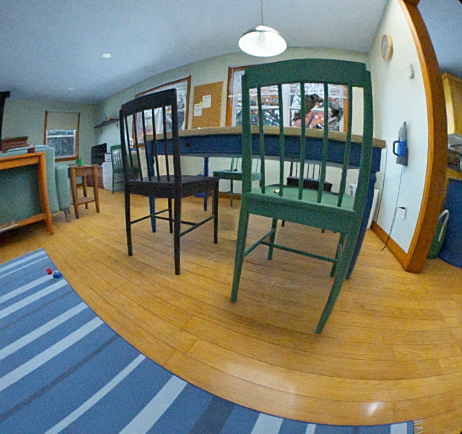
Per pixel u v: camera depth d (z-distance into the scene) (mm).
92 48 1450
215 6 1120
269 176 2503
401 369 293
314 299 733
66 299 568
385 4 459
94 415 197
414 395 177
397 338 422
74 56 1453
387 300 645
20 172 898
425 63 432
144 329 542
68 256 904
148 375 370
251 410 295
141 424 221
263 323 615
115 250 1071
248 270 975
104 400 251
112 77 2555
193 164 2968
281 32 1516
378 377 306
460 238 727
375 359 375
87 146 4014
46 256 834
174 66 2570
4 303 372
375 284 785
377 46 1044
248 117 532
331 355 442
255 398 333
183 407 294
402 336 421
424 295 596
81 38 1135
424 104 615
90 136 4011
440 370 191
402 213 1050
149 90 2963
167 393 327
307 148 814
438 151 593
